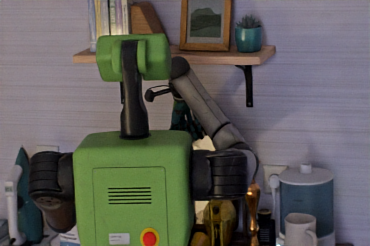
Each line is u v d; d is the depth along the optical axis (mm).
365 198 3401
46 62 3680
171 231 2651
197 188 2686
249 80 3450
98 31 3440
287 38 3388
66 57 3652
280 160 3470
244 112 3480
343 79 3354
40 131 3737
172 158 2616
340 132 3388
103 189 2651
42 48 3675
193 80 3175
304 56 3381
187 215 2651
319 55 3365
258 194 3263
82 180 2654
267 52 3311
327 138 3406
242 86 3466
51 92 3695
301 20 3363
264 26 3406
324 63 3364
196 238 3386
